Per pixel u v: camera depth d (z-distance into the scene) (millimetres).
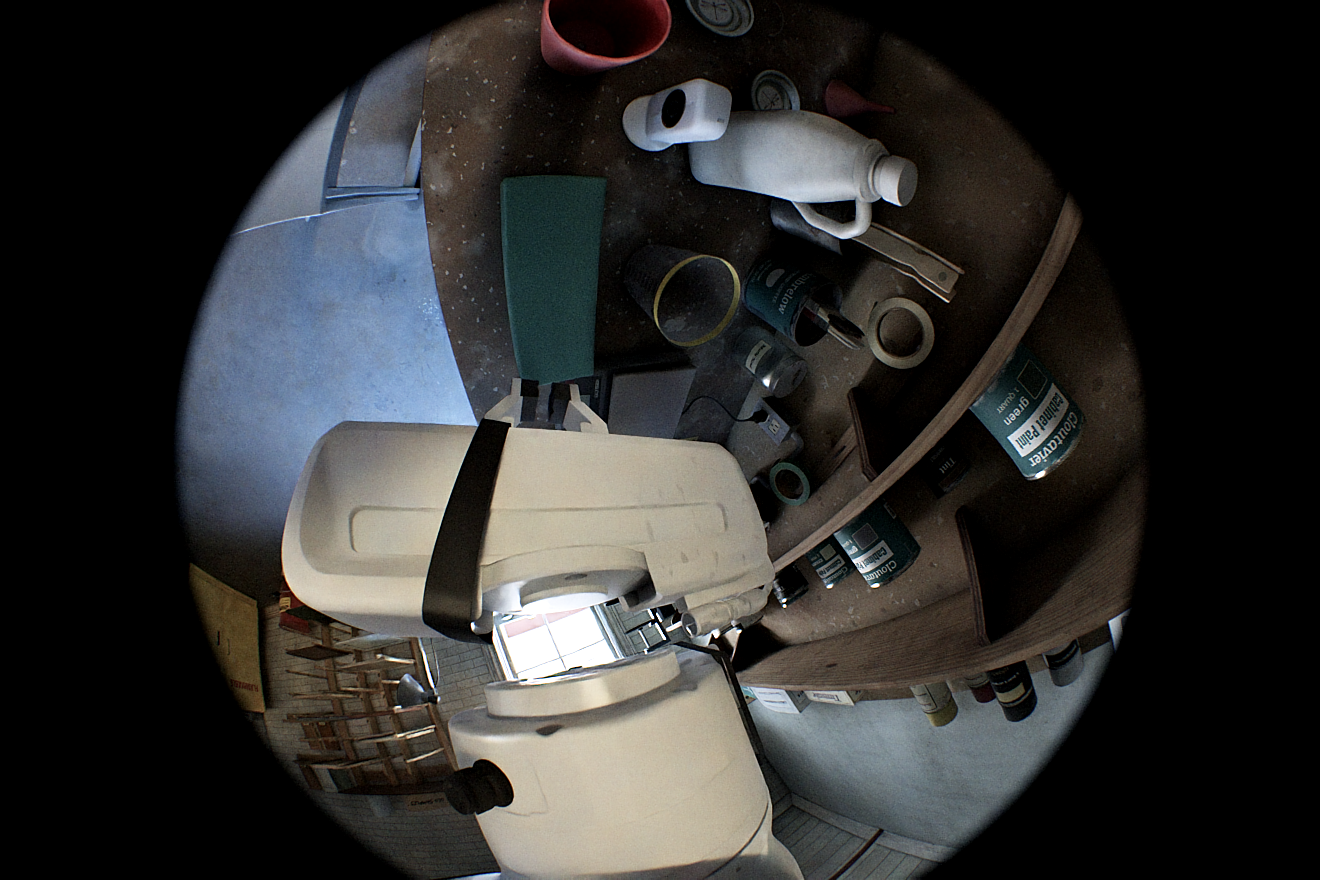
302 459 730
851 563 478
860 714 607
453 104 80
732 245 369
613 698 50
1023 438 141
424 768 807
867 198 138
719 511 127
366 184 306
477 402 370
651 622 1135
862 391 454
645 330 433
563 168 194
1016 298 155
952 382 296
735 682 83
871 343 356
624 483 111
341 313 552
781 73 122
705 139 153
